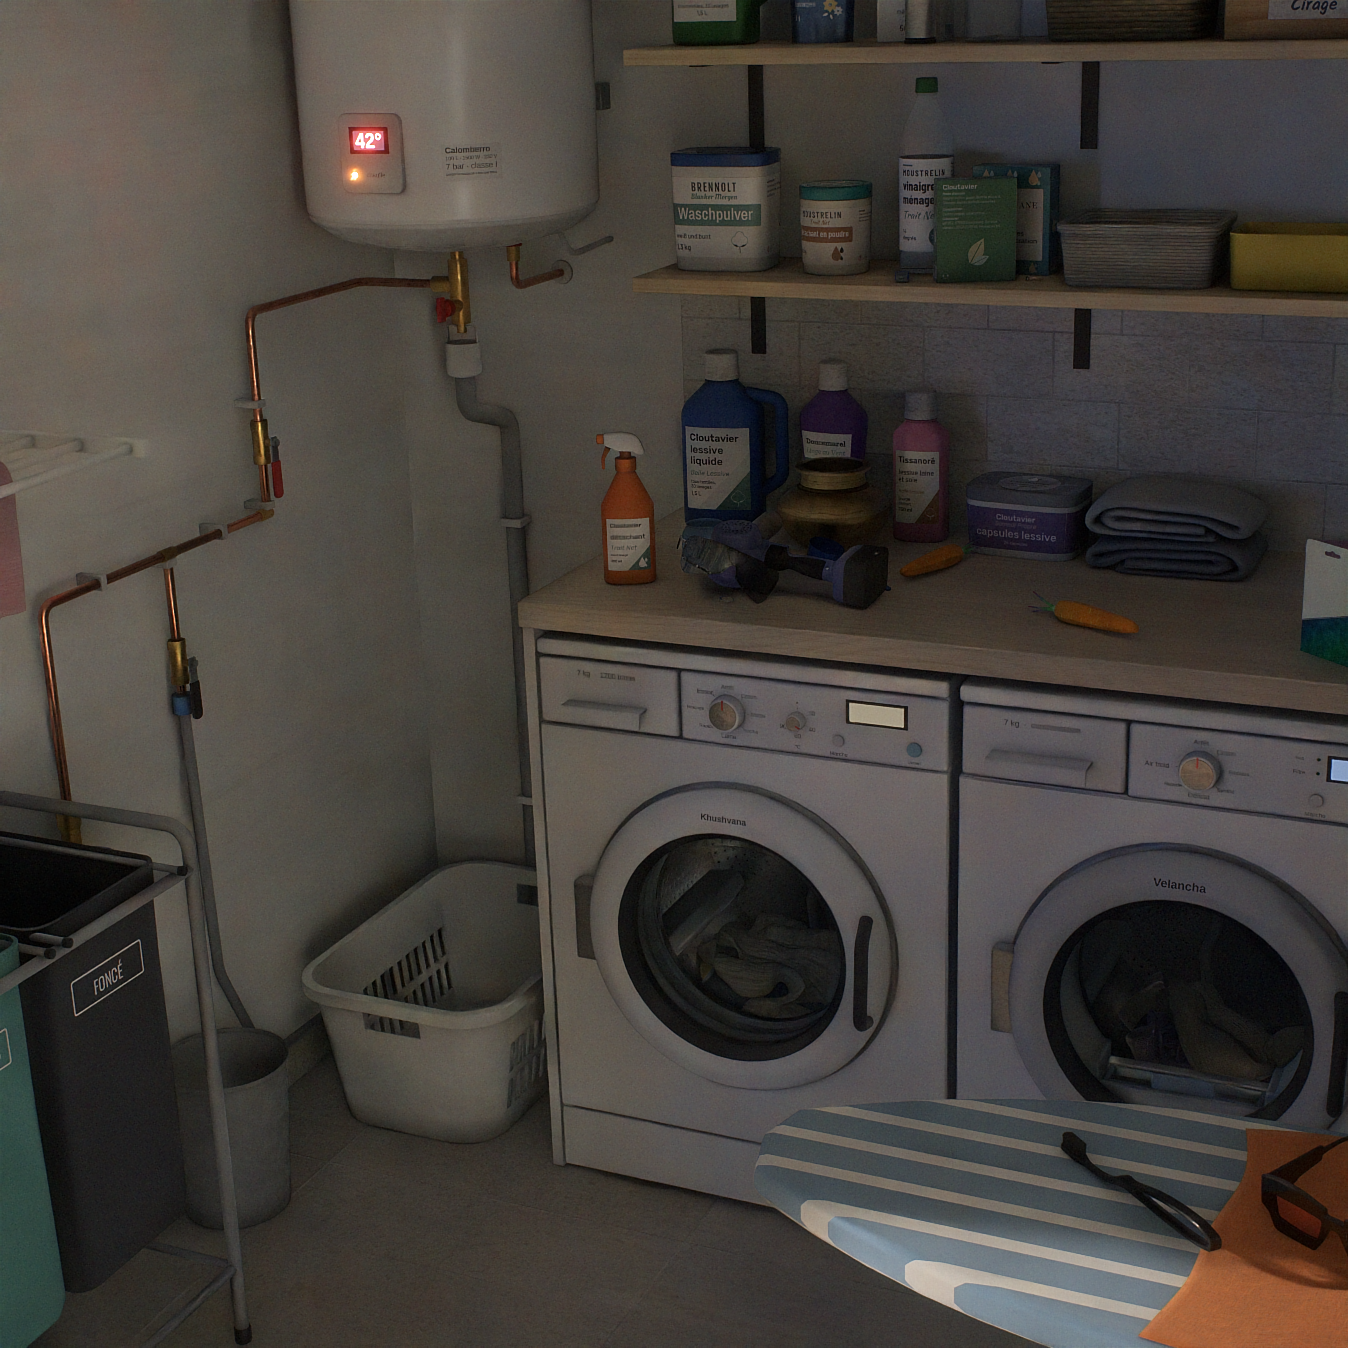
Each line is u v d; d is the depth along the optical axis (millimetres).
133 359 3055
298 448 3447
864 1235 1582
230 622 3329
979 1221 1587
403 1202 3251
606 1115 3251
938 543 3259
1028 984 2830
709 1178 3207
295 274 3391
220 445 3260
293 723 3513
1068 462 3258
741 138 3328
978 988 2917
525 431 3640
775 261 3245
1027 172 3046
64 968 2561
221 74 3171
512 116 3064
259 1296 3035
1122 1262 1533
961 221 3018
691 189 3192
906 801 2883
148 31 3013
